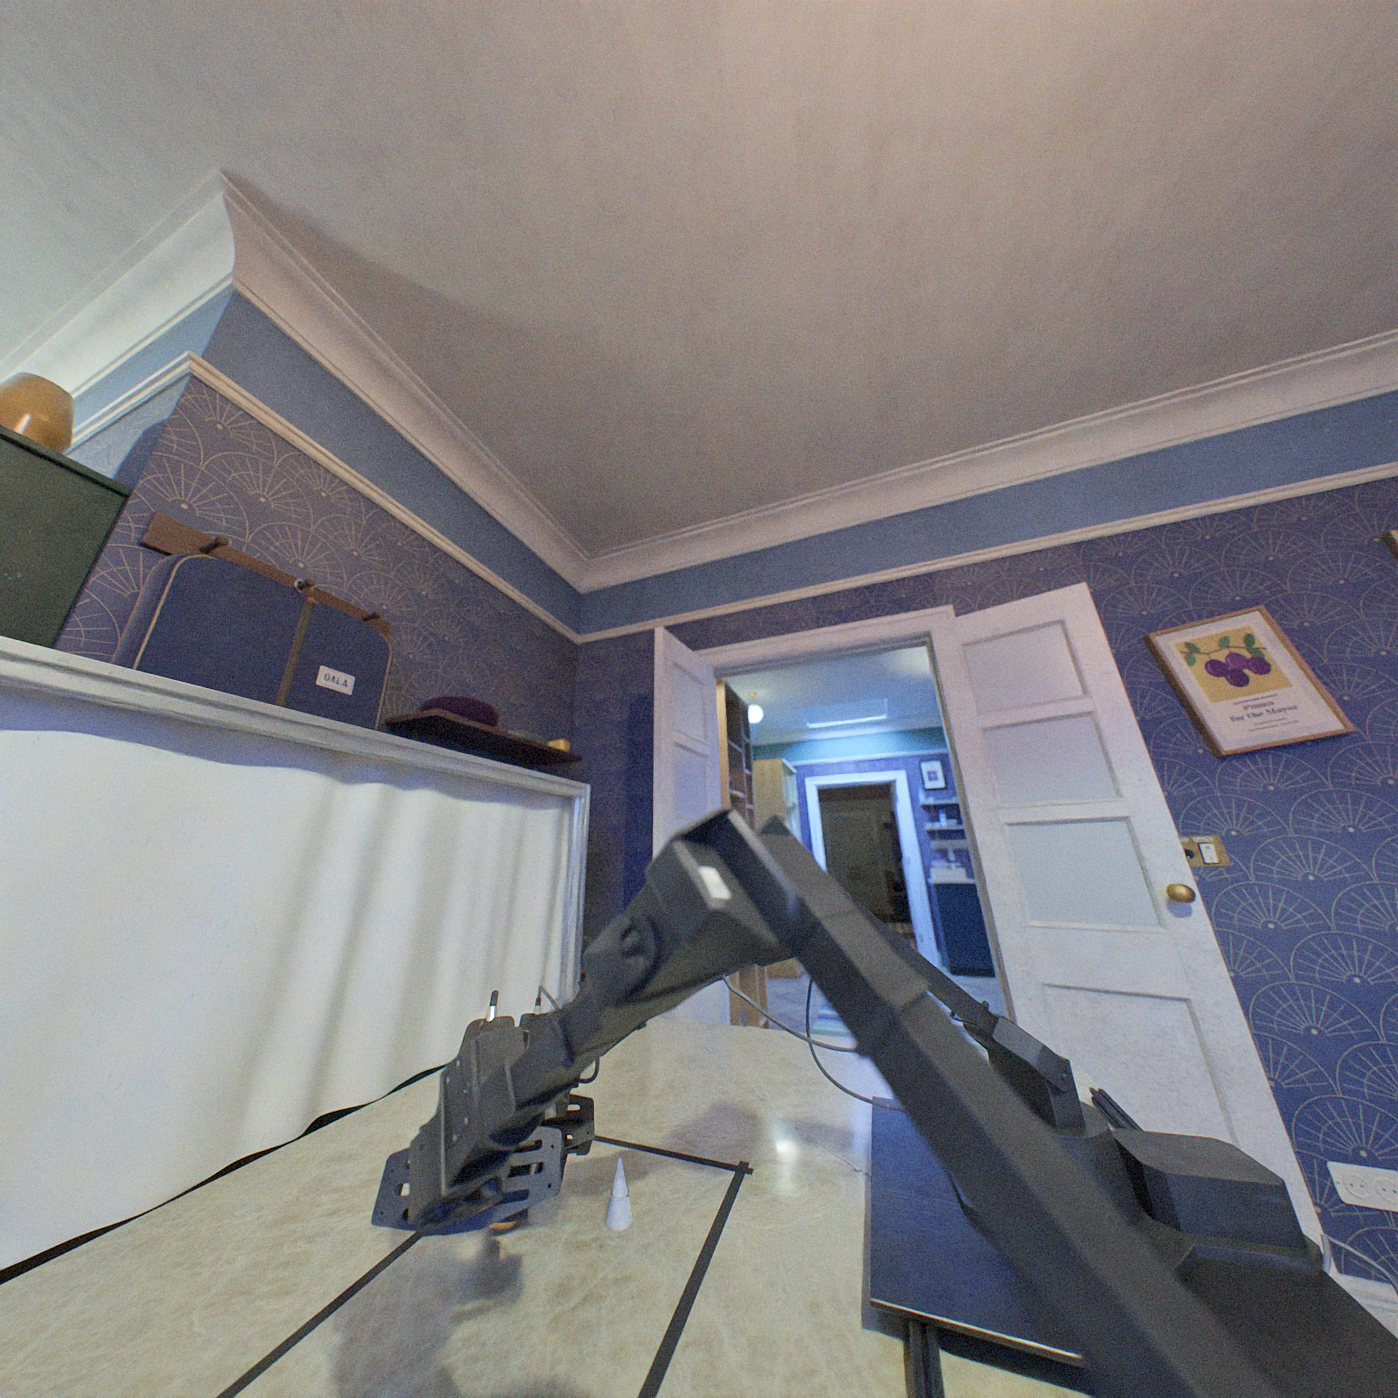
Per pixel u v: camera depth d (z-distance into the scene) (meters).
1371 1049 1.248
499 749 1.933
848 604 2.194
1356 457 1.664
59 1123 0.513
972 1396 0.345
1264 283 1.484
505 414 1.870
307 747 0.783
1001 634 1.767
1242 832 1.469
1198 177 1.248
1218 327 1.606
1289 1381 0.326
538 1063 0.272
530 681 2.289
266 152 1.174
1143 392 1.829
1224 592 1.680
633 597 2.693
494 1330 0.400
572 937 1.300
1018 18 1.005
